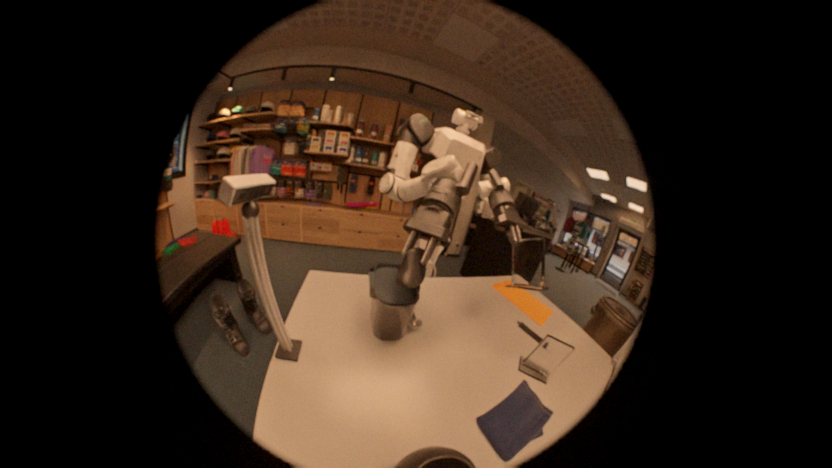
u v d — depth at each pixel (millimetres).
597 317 682
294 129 1637
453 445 153
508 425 165
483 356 376
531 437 118
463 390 277
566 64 538
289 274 1490
